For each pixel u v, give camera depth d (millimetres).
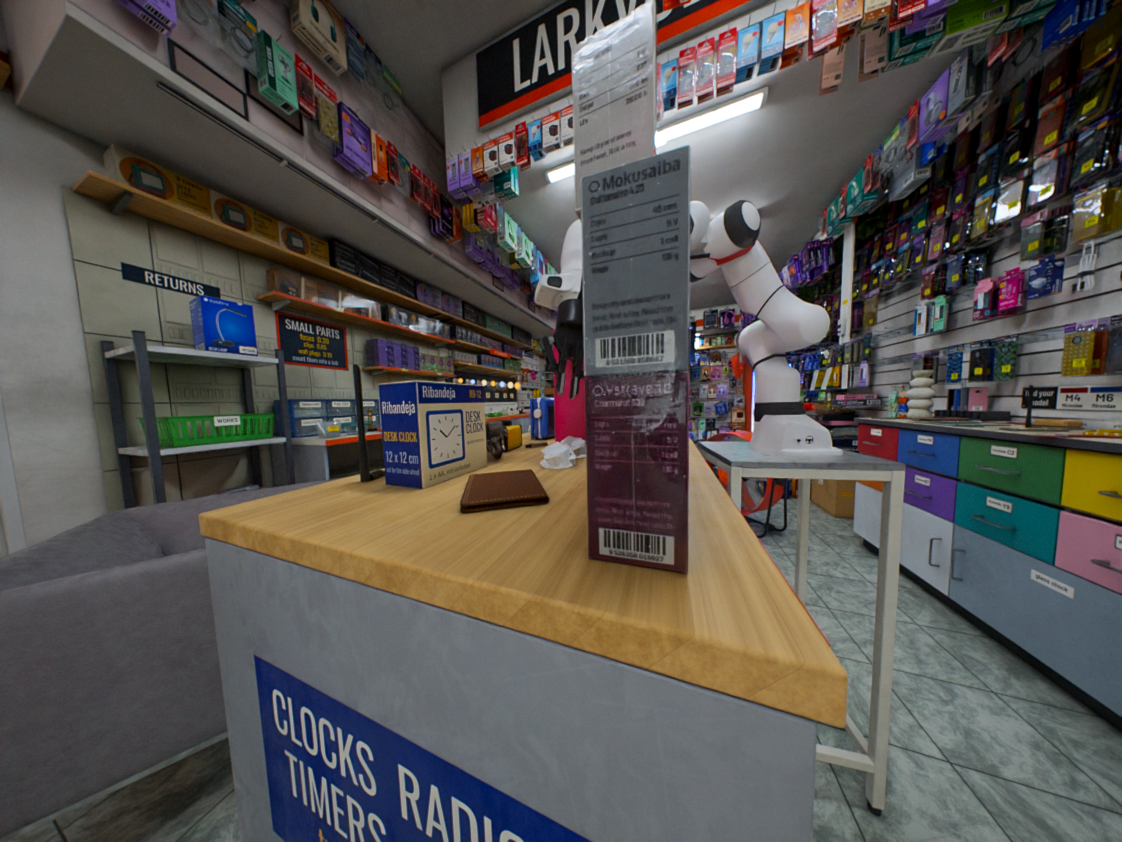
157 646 628
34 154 1082
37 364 1088
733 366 4683
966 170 1574
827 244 2376
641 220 180
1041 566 1046
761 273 792
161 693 634
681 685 144
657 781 152
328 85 1449
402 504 345
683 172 171
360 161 1479
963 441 1318
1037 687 1044
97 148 1203
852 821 732
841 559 1891
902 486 674
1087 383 1248
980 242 1587
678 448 184
